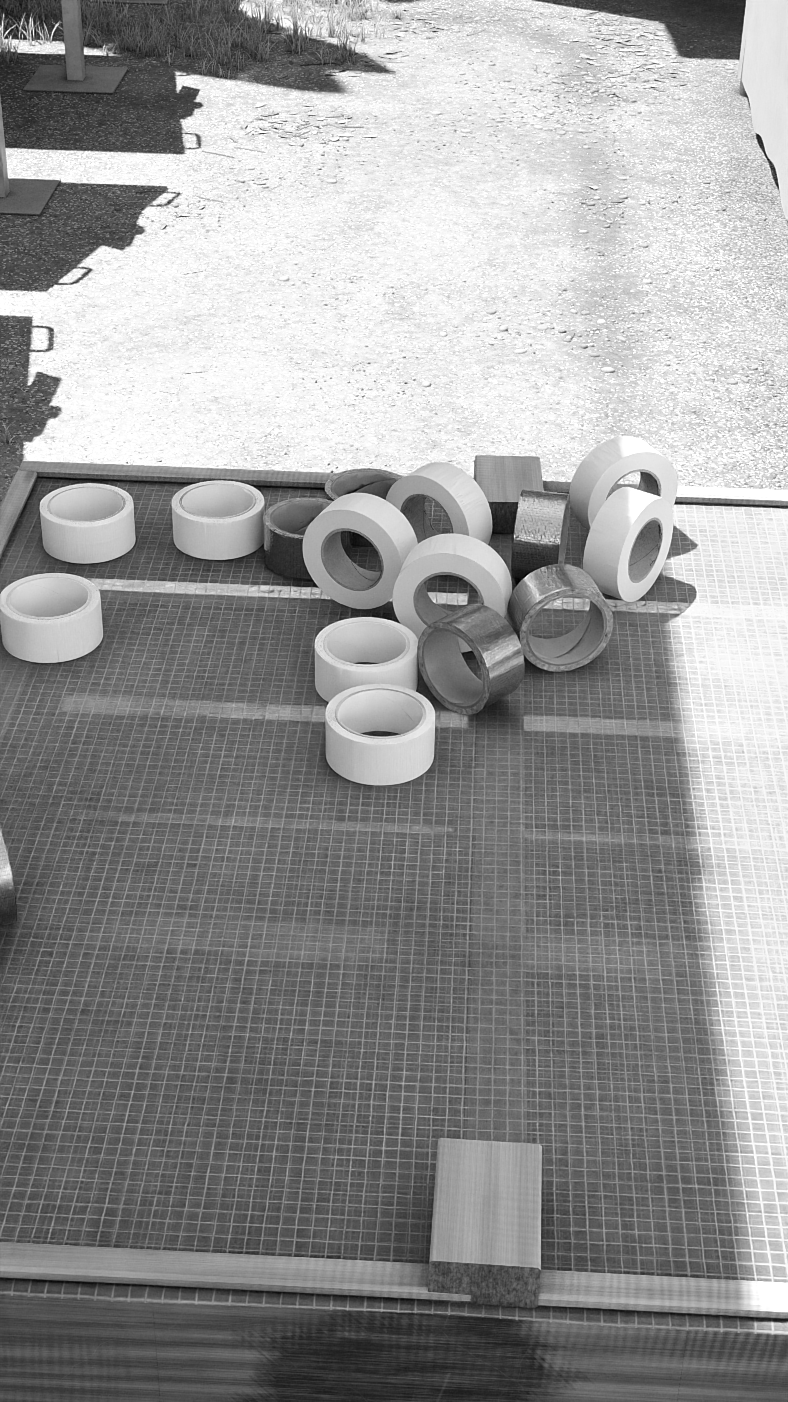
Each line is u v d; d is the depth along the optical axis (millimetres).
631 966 1555
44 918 1593
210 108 5894
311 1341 1293
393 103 5972
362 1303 1273
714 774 1781
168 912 1603
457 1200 1292
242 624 1989
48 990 1521
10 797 1731
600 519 1984
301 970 1545
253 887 1632
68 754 1789
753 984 1541
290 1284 1269
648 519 1995
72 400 4128
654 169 5486
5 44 6381
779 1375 1288
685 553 2129
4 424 4024
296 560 2050
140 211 5119
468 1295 1265
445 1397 1317
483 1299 1267
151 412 4086
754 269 4846
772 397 4206
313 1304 1269
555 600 2037
